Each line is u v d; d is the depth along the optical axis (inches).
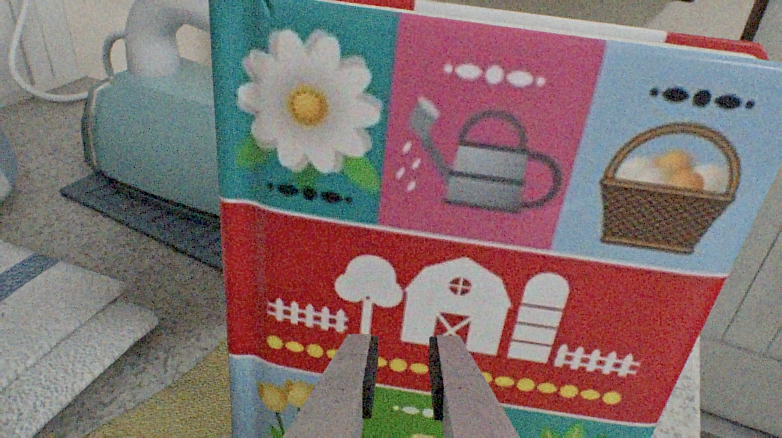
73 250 15.22
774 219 47.01
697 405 12.65
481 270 7.62
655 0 35.79
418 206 7.26
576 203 7.01
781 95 6.17
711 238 7.06
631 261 7.32
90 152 16.93
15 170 16.41
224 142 7.26
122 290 12.98
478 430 4.10
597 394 8.47
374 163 7.05
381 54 6.40
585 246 7.28
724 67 6.13
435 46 6.30
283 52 6.55
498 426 4.17
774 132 6.37
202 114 15.34
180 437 10.99
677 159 6.61
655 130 6.47
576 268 7.45
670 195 6.83
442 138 6.78
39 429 10.37
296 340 8.63
